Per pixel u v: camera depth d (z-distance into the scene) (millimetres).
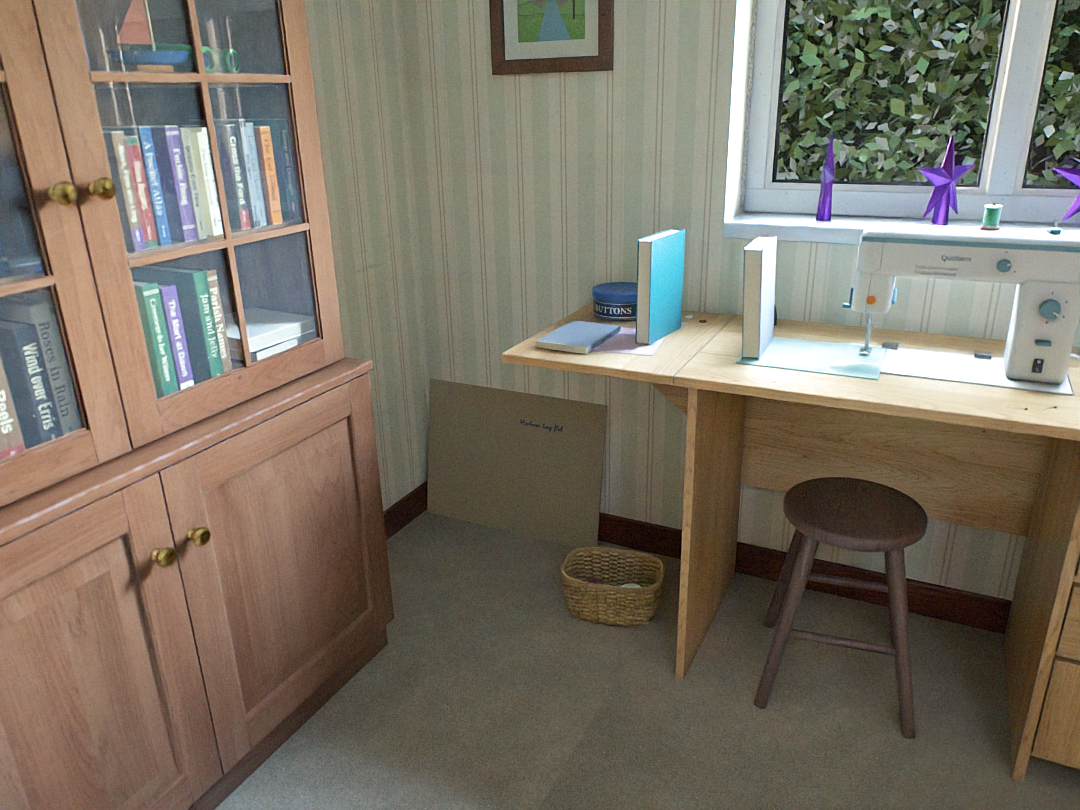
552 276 2275
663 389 2027
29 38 1090
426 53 2223
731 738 1717
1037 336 1493
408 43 2238
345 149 2120
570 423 2392
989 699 1808
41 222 1139
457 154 2283
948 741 1695
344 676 1893
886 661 1936
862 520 1682
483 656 1988
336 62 2045
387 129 2263
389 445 2484
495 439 2520
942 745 1685
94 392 1248
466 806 1568
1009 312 1791
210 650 1465
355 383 1730
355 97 2127
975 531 1980
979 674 1885
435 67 2225
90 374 1238
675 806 1556
